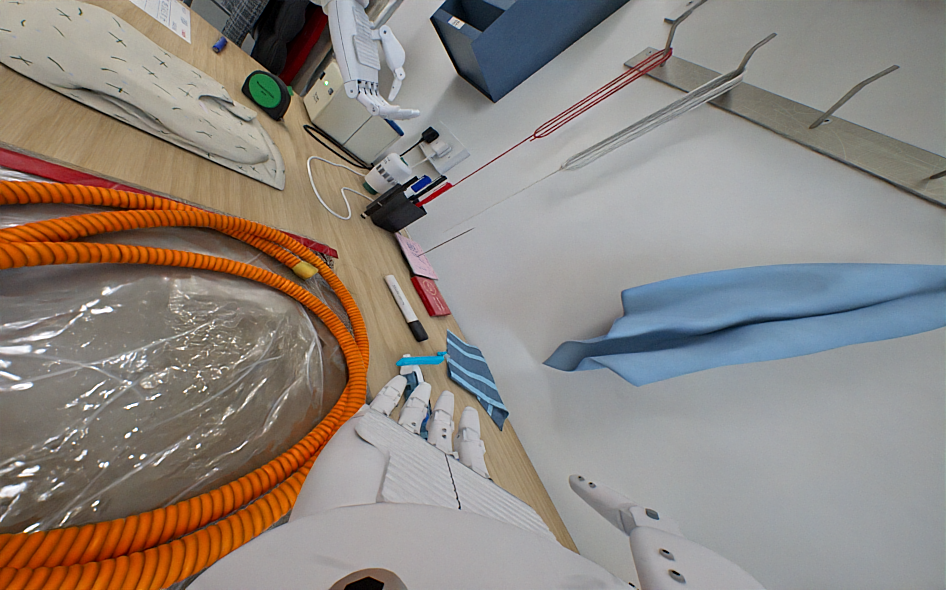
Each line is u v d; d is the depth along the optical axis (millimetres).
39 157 159
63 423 108
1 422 98
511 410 442
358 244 408
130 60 258
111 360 130
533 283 462
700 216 347
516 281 481
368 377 252
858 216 273
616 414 359
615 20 466
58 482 100
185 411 139
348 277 331
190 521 108
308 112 616
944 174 242
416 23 856
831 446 257
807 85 313
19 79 180
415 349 345
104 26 245
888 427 241
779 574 260
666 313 321
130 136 219
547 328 434
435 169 668
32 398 107
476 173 586
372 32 309
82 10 237
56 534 87
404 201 462
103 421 117
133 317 147
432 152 616
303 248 256
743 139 337
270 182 321
